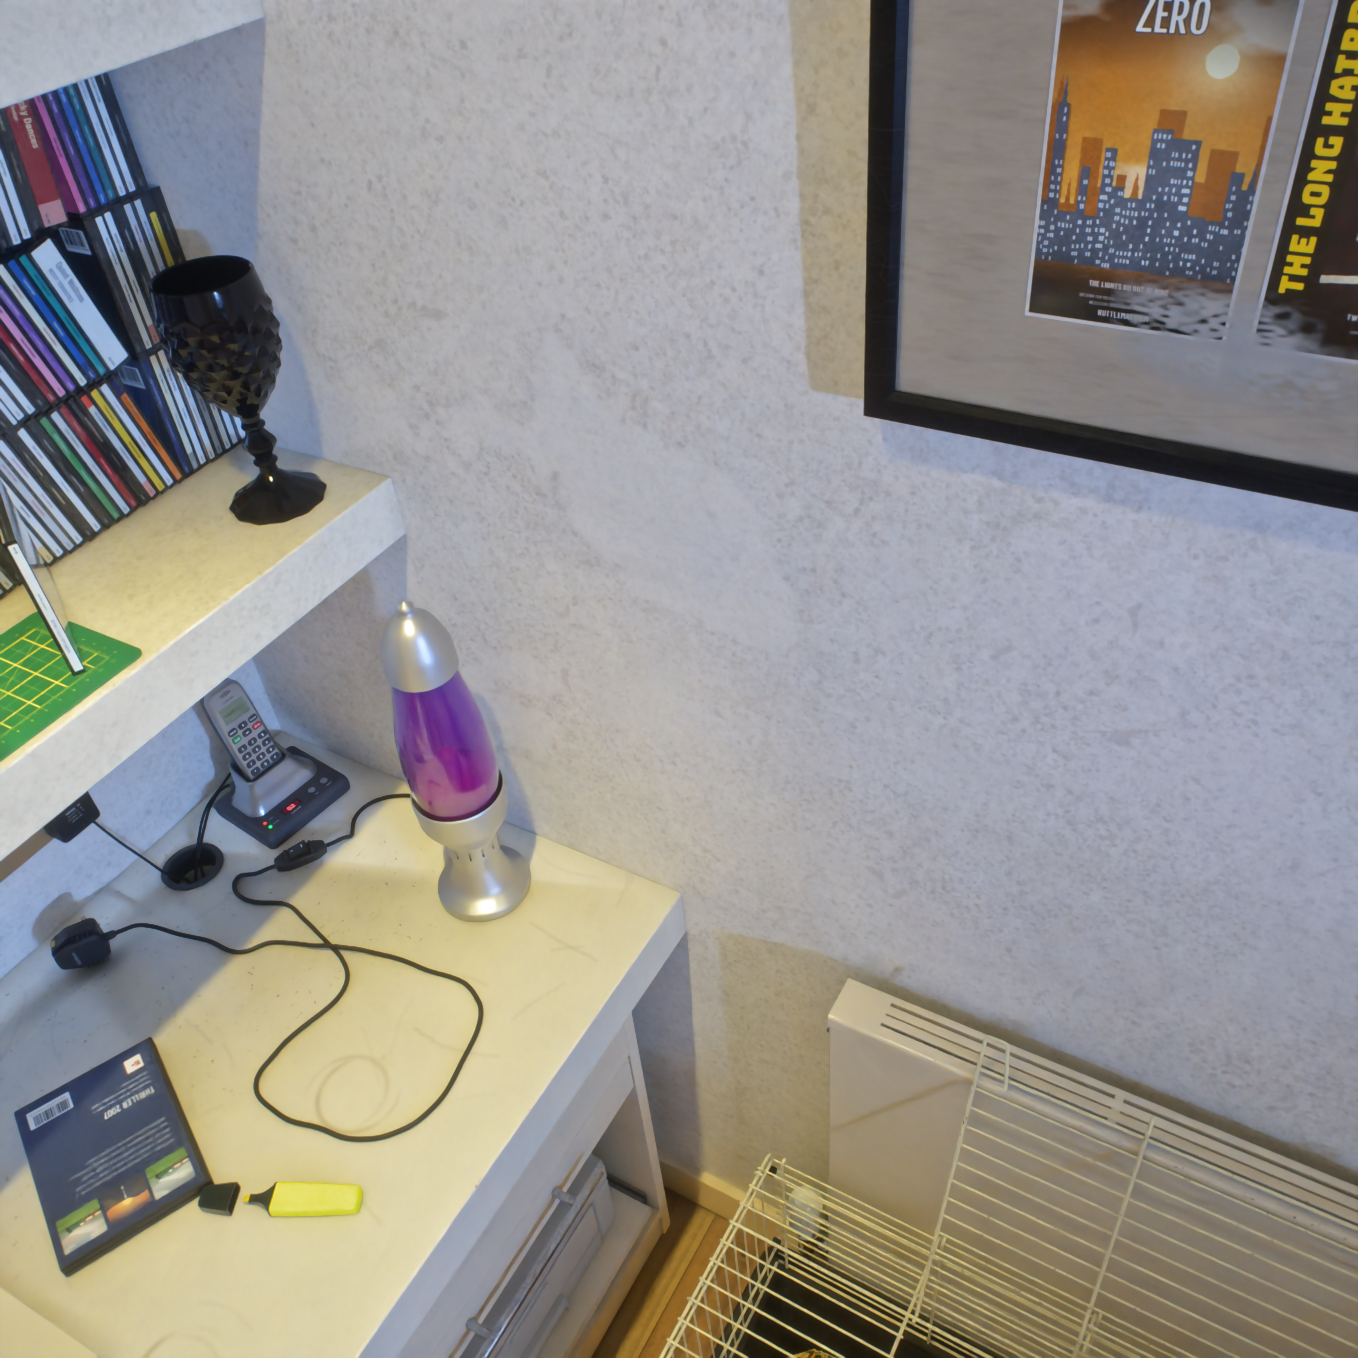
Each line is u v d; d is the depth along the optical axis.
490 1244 1.254
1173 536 0.761
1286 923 0.909
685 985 1.440
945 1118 1.182
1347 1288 1.022
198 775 1.467
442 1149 1.108
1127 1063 1.107
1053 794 0.949
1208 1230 1.073
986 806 0.995
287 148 0.941
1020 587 0.844
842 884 1.160
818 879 1.175
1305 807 0.836
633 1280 1.709
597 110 0.784
